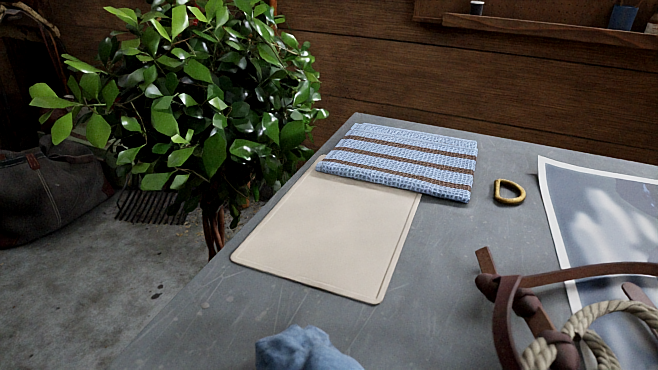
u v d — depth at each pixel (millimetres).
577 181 544
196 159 743
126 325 1496
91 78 674
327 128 2080
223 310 353
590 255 422
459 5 1562
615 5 1337
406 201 500
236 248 422
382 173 530
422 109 1846
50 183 1775
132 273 1724
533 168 581
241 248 420
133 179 2163
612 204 504
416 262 410
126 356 312
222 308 355
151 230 1973
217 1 679
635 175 571
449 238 443
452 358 317
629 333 337
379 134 645
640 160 1596
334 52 1878
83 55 2500
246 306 358
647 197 517
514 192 526
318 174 550
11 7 2164
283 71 732
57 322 1496
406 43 1737
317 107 2046
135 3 2170
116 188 2282
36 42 2513
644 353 321
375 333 336
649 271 392
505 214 484
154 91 646
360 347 325
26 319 1502
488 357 318
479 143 647
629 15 1315
